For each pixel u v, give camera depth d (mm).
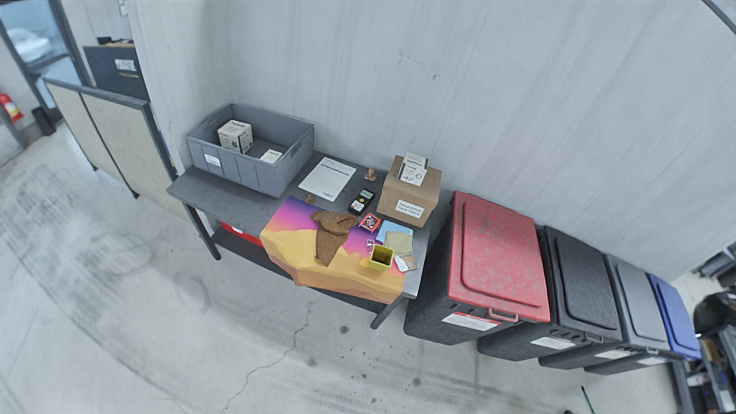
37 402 587
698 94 554
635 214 1107
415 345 1594
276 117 1313
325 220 1087
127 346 1086
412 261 1096
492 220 1209
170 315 1329
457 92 1067
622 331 949
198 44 947
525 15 726
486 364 1557
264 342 1409
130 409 854
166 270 1519
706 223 882
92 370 886
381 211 1250
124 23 2577
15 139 1551
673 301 1082
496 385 1453
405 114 1231
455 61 967
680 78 566
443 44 929
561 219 1353
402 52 1008
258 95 1378
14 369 608
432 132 1257
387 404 1300
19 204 1297
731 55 380
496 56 890
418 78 1076
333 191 1296
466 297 923
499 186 1353
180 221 1816
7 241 1046
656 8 460
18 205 1286
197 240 1751
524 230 1212
